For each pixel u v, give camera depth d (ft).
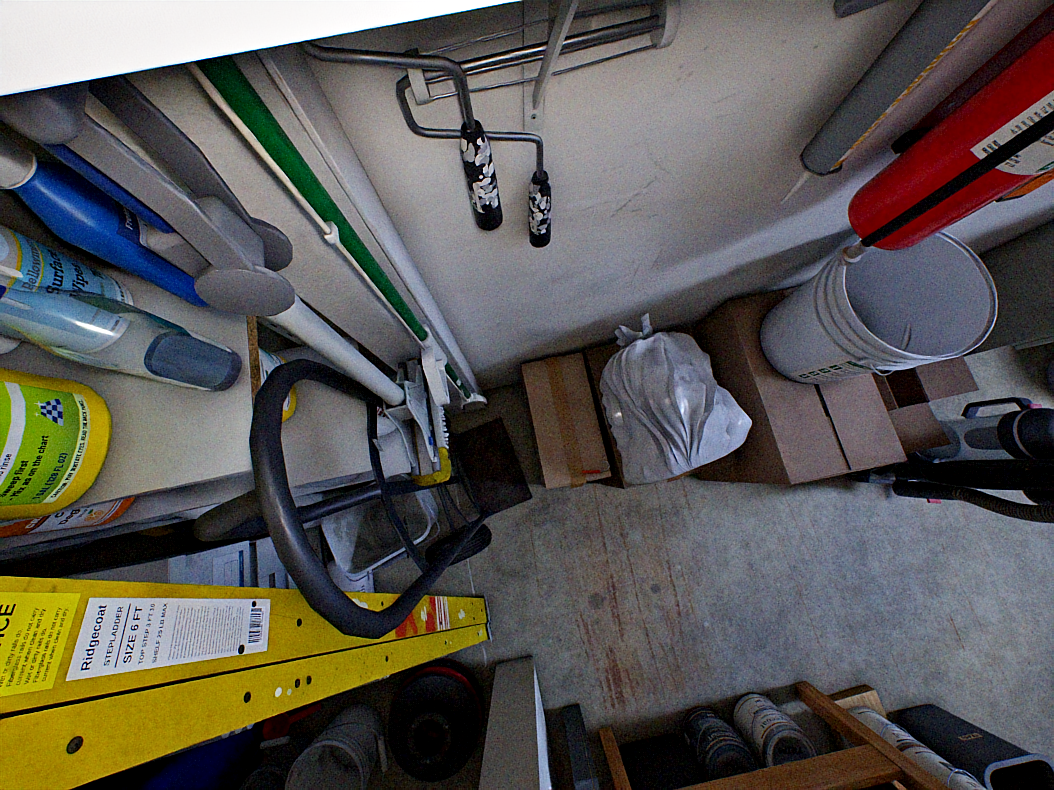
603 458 4.063
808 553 4.846
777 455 3.408
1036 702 4.471
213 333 1.506
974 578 4.750
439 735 4.323
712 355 4.124
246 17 0.239
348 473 2.484
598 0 1.046
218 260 0.847
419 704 4.284
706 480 4.876
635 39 1.166
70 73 0.248
